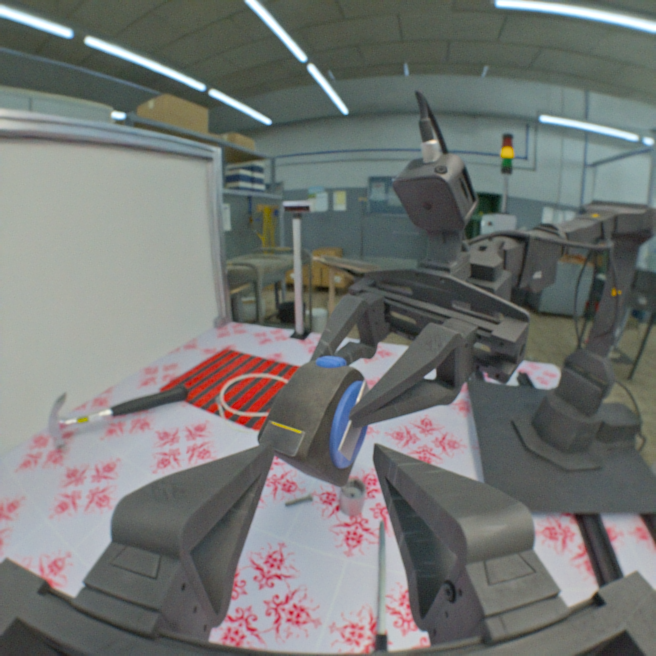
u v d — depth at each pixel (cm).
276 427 13.1
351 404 14.9
